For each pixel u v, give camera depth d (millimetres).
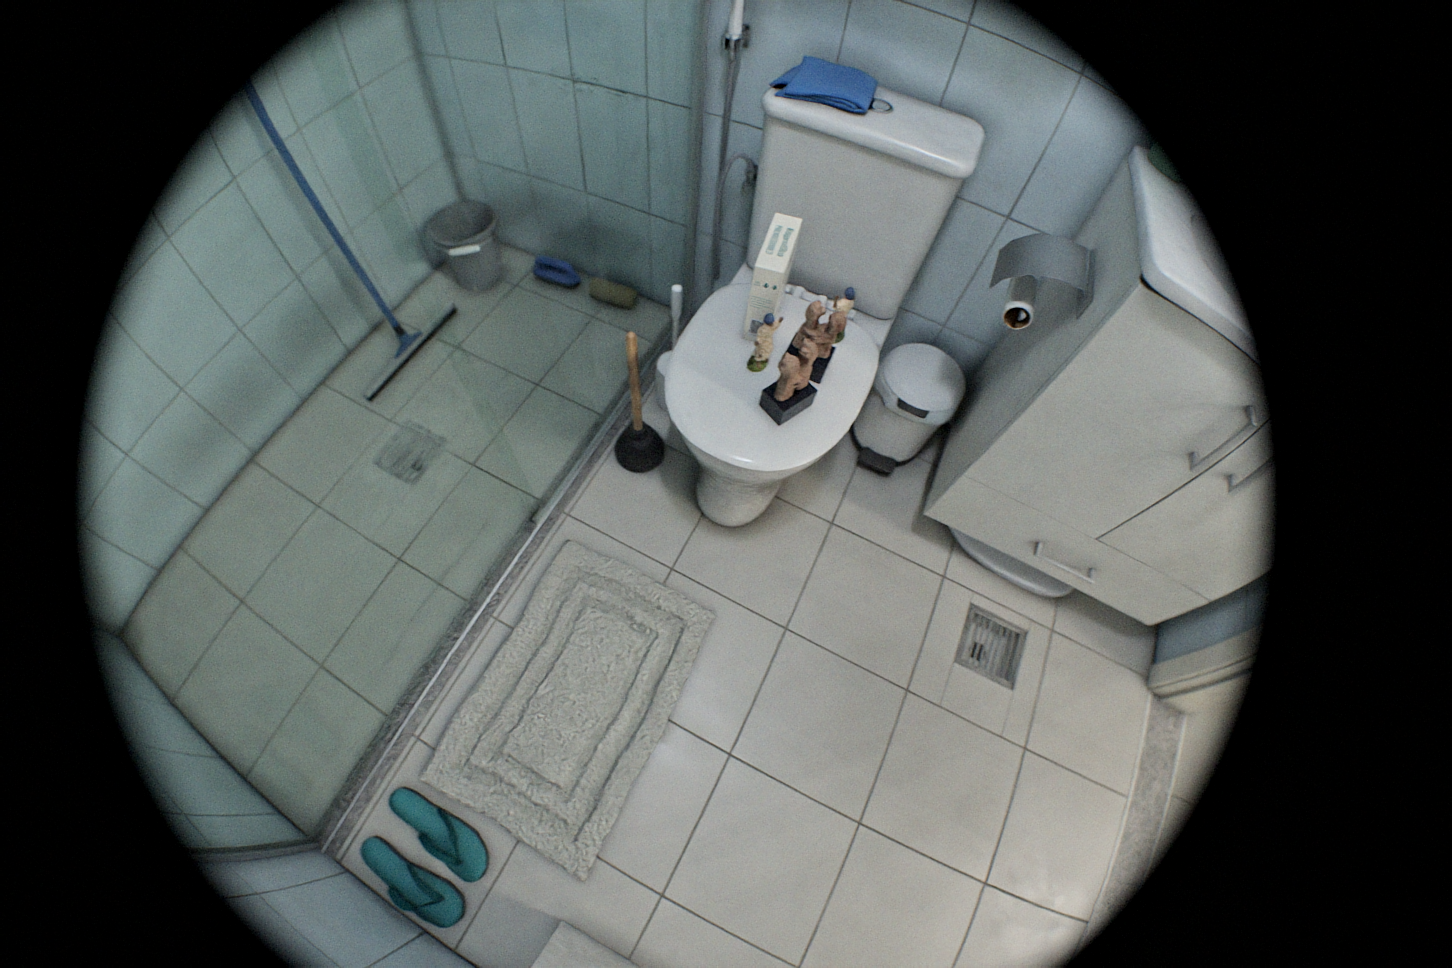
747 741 1085
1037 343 881
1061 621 1204
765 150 893
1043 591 1207
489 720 1082
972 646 1178
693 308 1576
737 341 985
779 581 1240
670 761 1065
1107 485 834
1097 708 1111
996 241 984
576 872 957
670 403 931
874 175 833
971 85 782
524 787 1028
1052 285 919
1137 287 568
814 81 797
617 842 996
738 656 1162
